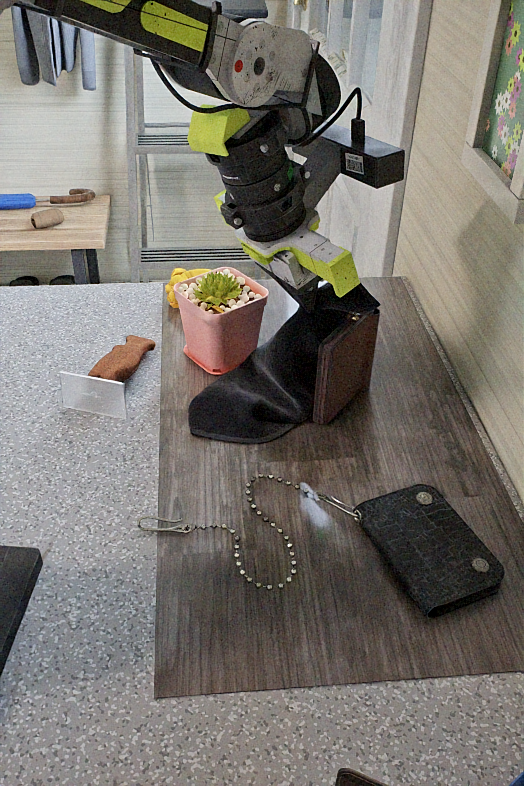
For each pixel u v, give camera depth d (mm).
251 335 796
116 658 531
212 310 769
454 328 823
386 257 1047
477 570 576
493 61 659
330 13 1468
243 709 502
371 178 598
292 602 570
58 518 636
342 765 474
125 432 726
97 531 625
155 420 742
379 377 804
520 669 529
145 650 536
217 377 798
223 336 767
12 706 501
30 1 374
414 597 564
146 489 665
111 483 670
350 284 590
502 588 585
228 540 618
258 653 535
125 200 2339
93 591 576
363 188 1223
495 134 674
